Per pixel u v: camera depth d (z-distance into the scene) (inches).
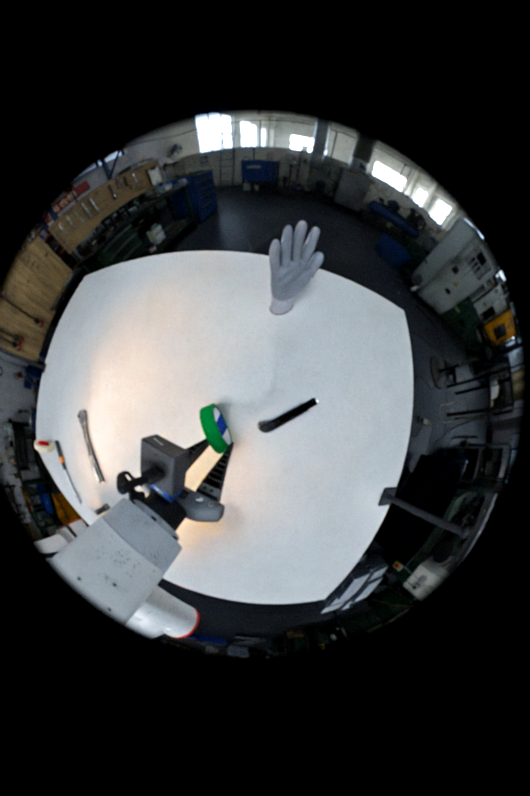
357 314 15.87
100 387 14.24
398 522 26.00
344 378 14.40
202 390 14.20
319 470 12.82
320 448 13.21
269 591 9.10
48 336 42.37
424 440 41.18
